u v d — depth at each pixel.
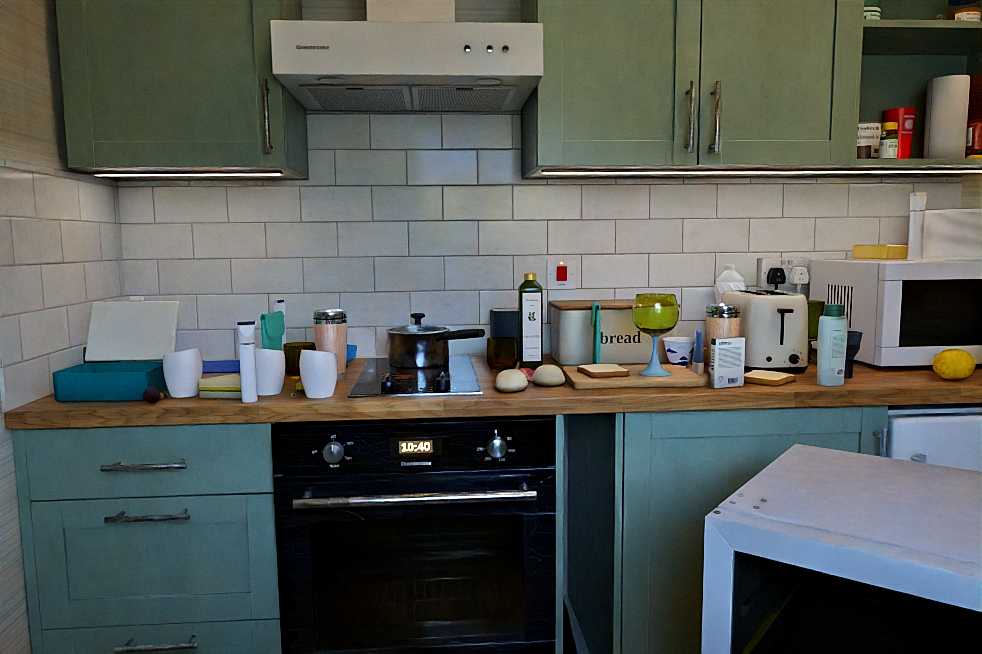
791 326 1.763
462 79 1.651
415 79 1.646
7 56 1.502
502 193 2.076
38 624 1.539
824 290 2.032
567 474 2.172
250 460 1.528
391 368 1.882
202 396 1.568
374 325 2.095
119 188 1.999
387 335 2.101
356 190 2.046
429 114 2.034
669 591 1.640
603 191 2.096
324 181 2.036
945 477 1.164
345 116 2.020
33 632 1.540
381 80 1.653
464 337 1.799
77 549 1.532
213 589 1.563
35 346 1.570
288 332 2.079
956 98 1.924
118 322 1.695
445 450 1.533
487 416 1.572
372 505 1.476
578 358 1.921
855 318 1.885
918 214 1.802
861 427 1.619
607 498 1.665
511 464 1.547
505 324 1.975
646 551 1.616
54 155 1.682
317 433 1.509
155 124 1.698
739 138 1.800
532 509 1.562
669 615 1.647
